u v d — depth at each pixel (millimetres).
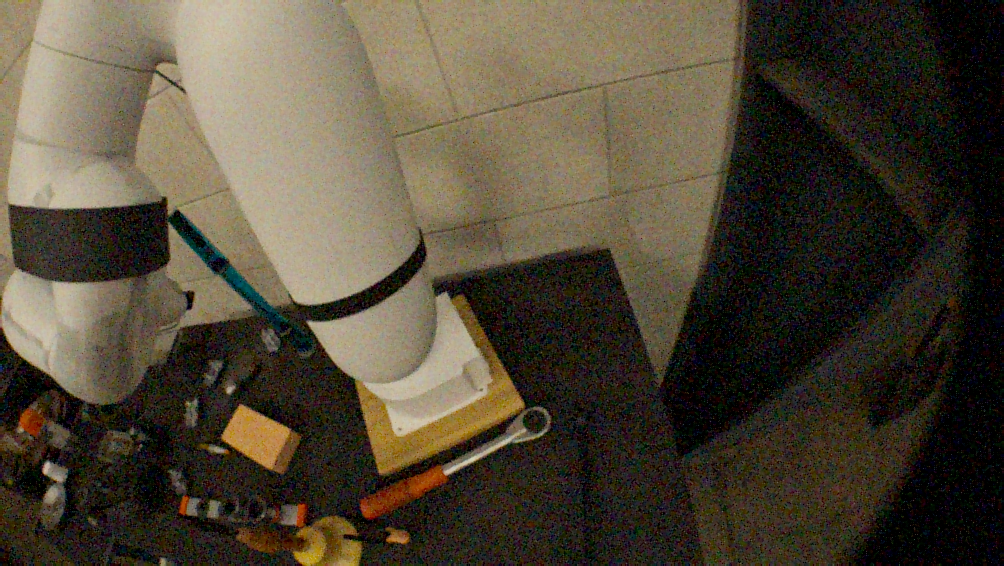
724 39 408
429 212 653
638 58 445
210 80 127
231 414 569
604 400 412
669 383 1022
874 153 233
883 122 248
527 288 567
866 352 317
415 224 210
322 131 147
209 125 137
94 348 178
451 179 602
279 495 446
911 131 219
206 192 651
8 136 569
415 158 579
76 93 156
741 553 730
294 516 412
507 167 580
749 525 777
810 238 434
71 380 180
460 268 749
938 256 160
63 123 158
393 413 468
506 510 362
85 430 885
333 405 529
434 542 357
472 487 392
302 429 514
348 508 412
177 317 321
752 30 358
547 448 397
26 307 181
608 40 434
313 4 133
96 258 166
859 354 317
